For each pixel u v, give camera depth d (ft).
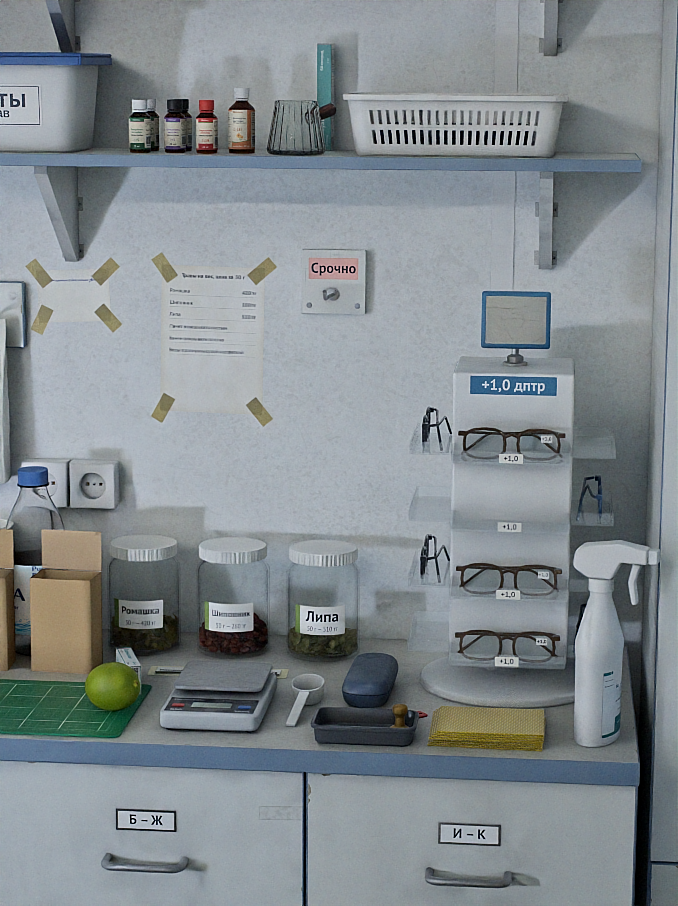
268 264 9.742
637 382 9.661
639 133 9.456
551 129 8.858
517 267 9.623
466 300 9.675
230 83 9.608
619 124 9.458
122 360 9.898
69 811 8.566
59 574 9.512
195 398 9.892
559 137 9.496
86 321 9.880
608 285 9.594
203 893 8.570
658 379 8.882
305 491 9.921
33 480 9.521
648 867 8.751
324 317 9.760
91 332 9.890
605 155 9.181
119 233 9.789
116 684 8.715
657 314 9.117
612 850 8.353
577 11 9.387
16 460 10.042
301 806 8.457
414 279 9.683
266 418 9.876
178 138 9.168
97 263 9.826
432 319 9.708
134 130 9.139
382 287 9.706
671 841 8.662
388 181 9.614
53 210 9.427
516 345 8.994
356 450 9.859
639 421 9.693
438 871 8.446
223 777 8.469
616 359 9.652
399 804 8.412
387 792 8.408
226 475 9.947
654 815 8.649
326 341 9.779
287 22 9.531
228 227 9.730
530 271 9.620
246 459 9.922
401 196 9.620
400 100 8.857
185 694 8.802
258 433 9.893
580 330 9.645
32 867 8.628
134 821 8.538
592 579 8.394
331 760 8.356
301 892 8.524
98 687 8.727
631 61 9.402
